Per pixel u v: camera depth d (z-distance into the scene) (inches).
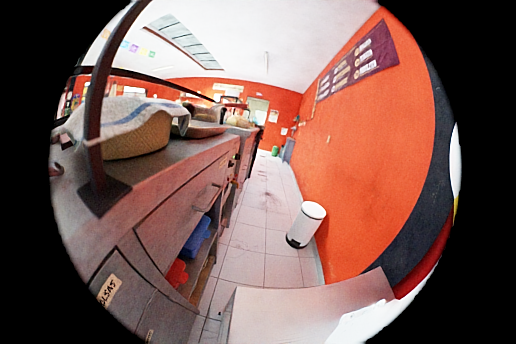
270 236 47.49
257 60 96.42
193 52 94.90
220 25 44.59
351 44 29.66
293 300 5.36
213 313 15.17
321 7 16.22
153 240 4.75
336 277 21.81
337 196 40.11
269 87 167.61
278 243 44.44
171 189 4.95
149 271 3.83
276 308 4.75
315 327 2.68
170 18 28.83
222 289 23.06
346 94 42.98
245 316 3.99
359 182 29.68
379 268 6.38
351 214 29.11
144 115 3.12
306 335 2.14
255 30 49.68
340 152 45.21
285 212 65.79
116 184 2.21
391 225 13.50
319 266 32.35
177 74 149.49
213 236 22.47
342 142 44.72
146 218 4.35
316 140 78.54
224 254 35.03
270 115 181.50
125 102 2.54
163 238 5.75
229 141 13.67
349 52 33.67
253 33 53.47
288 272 31.92
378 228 17.01
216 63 129.68
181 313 6.11
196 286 18.52
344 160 41.08
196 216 11.17
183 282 9.22
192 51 92.17
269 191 84.81
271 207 67.77
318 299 5.17
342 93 46.91
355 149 34.84
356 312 2.48
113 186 2.08
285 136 189.54
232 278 27.31
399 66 8.65
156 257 4.81
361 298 3.81
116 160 3.47
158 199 4.05
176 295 6.32
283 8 25.09
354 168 33.78
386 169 19.44
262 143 196.15
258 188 85.41
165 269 5.56
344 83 43.70
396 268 5.49
